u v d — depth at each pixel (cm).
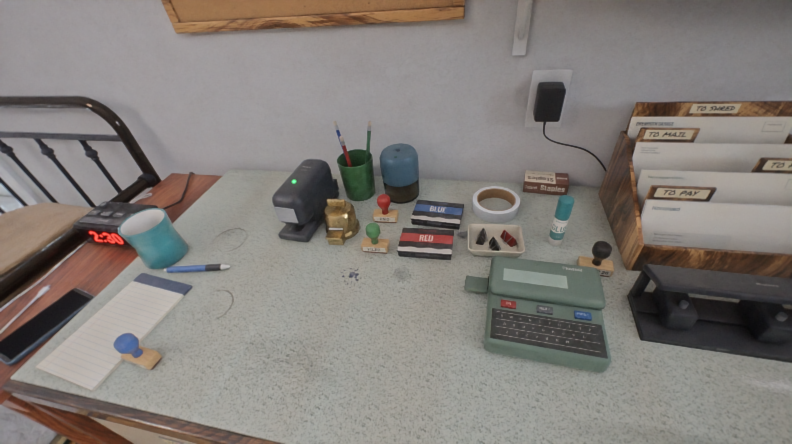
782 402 42.6
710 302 51.8
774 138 60.0
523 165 79.6
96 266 75.3
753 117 59.4
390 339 53.6
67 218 91.2
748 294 43.8
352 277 63.8
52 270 75.2
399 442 43.0
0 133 103.4
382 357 51.5
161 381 51.8
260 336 56.1
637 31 58.9
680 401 43.7
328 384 49.2
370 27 67.6
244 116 87.5
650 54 60.7
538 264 54.7
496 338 47.8
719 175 56.1
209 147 96.7
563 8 59.1
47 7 79.8
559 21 60.4
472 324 54.3
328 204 69.8
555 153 76.1
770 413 41.9
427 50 68.1
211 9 70.6
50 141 109.5
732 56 58.4
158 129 96.5
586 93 66.9
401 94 74.9
